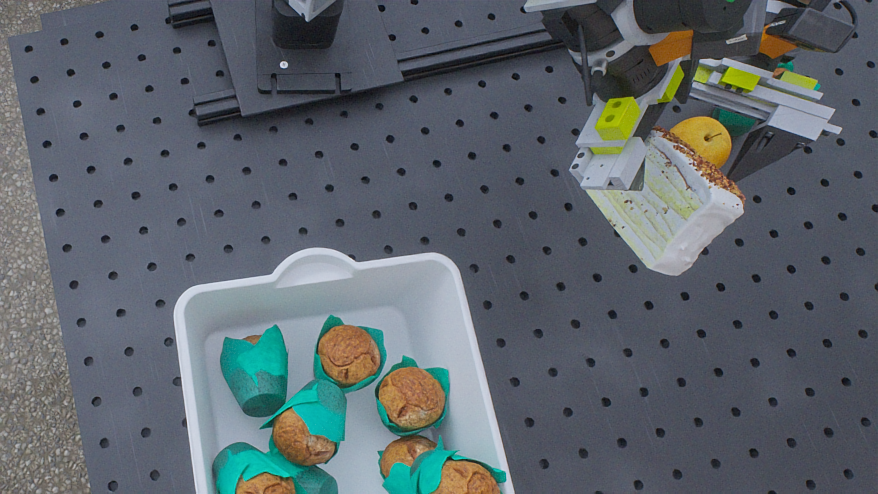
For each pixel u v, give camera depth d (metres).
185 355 0.613
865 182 0.838
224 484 0.603
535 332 0.791
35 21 1.916
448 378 0.678
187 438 0.739
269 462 0.608
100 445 0.737
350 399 0.751
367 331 0.711
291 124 0.844
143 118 0.843
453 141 0.843
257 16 0.832
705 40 0.435
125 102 0.848
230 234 0.804
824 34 0.515
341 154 0.835
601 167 0.544
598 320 0.784
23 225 1.751
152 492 0.723
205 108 0.814
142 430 0.748
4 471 1.585
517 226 0.814
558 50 0.881
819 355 0.778
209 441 0.662
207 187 0.819
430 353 0.716
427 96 0.859
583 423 0.752
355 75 0.824
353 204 0.817
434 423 0.675
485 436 0.613
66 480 1.583
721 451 0.747
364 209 0.816
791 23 0.523
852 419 0.759
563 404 0.757
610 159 0.541
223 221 0.808
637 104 0.514
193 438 0.595
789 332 0.785
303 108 0.851
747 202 0.828
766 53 0.579
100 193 0.814
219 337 0.767
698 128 0.782
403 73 0.839
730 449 0.747
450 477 0.572
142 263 0.792
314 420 0.626
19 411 1.623
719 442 0.749
